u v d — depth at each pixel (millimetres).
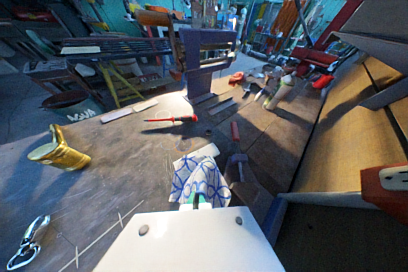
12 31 1020
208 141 347
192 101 463
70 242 176
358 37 216
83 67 1559
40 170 237
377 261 99
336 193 151
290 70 779
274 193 266
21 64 2016
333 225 146
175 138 339
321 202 167
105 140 305
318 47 873
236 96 569
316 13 4524
